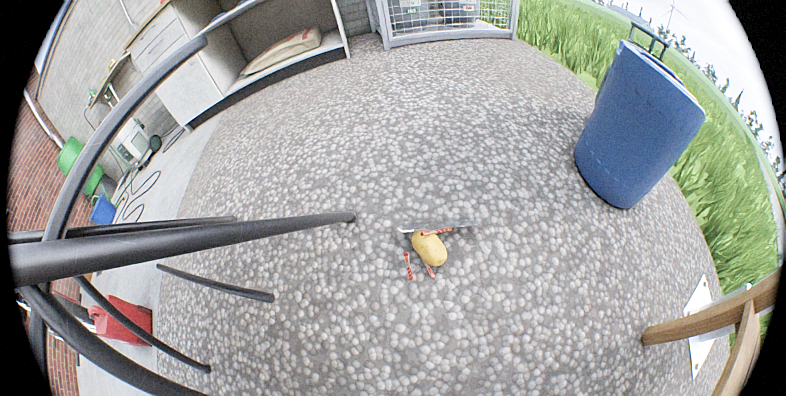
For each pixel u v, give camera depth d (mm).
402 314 392
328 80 961
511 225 452
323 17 1201
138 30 337
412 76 853
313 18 1185
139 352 331
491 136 601
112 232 175
